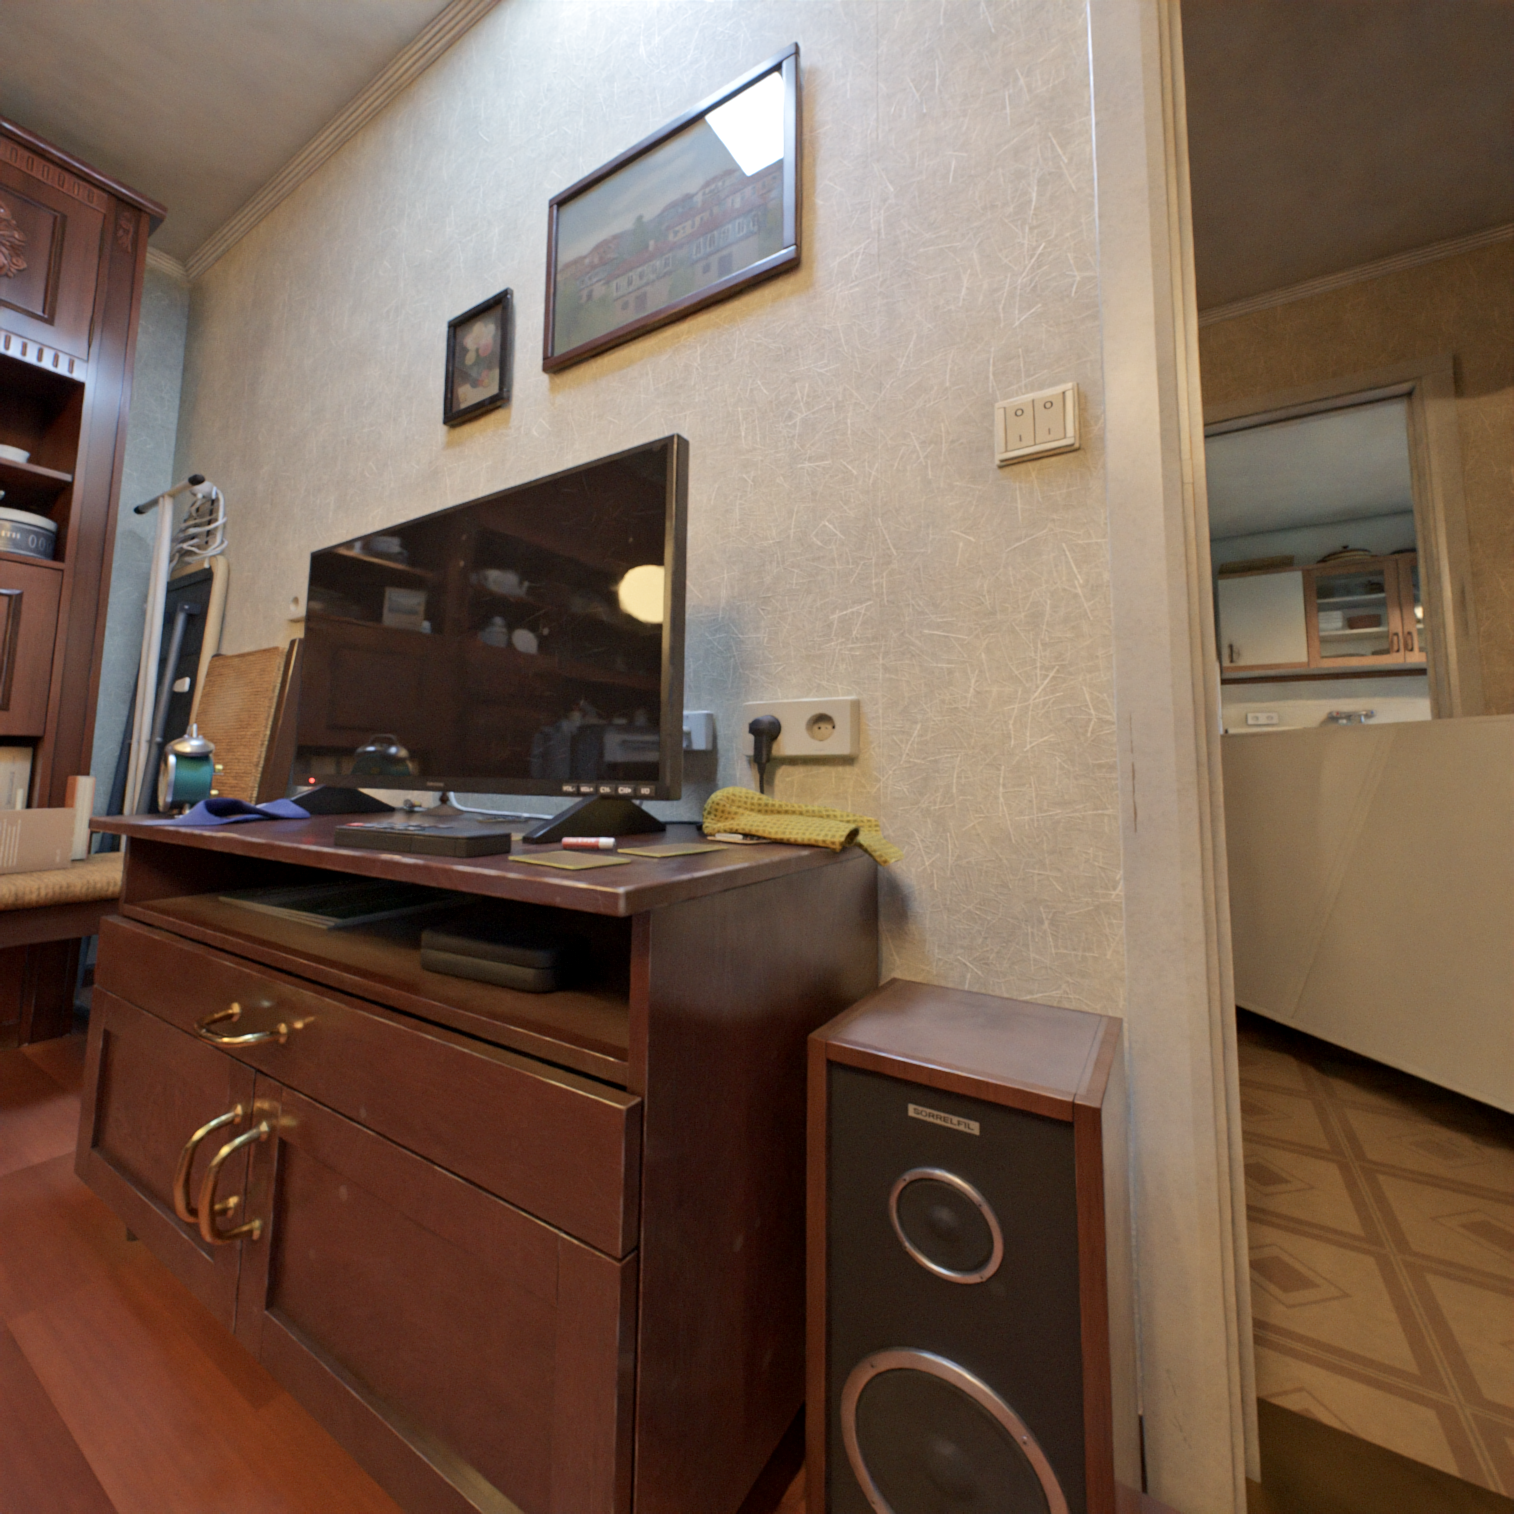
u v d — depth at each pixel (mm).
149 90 1563
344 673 981
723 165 969
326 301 1627
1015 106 761
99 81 1544
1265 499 3790
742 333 940
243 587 1732
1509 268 1900
